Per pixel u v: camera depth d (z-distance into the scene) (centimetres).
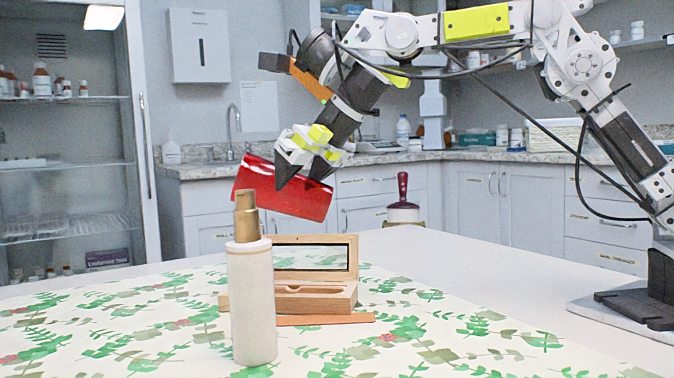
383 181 256.6
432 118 292.1
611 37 237.8
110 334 72.6
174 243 231.7
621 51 234.3
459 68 328.7
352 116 73.8
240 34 277.1
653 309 66.8
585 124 66.2
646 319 64.4
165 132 262.3
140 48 193.3
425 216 271.2
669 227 66.1
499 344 63.7
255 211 60.2
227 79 264.5
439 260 105.2
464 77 328.6
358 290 87.6
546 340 64.3
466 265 100.5
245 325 59.9
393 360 60.6
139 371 60.7
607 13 248.9
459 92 342.4
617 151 66.3
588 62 64.8
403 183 168.7
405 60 73.7
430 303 79.6
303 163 73.4
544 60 69.2
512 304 77.8
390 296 83.7
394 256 110.1
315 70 74.5
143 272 105.9
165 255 255.9
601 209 195.4
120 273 105.9
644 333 64.2
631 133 65.2
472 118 335.5
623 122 65.3
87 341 70.5
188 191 210.4
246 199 59.8
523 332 67.1
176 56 251.4
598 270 93.4
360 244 123.0
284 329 71.7
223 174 213.3
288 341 67.5
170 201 230.8
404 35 68.9
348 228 249.7
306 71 75.7
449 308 77.1
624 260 189.2
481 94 326.5
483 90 324.7
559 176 210.5
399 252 113.4
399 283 90.5
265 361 60.9
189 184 210.4
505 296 81.6
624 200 187.1
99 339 71.0
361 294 85.4
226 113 261.8
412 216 165.6
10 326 77.6
